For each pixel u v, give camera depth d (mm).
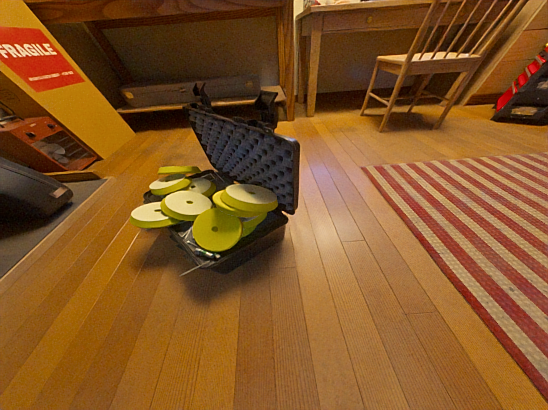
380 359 400
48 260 645
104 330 472
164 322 478
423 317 453
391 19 1137
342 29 1162
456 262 548
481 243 591
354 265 565
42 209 676
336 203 778
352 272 549
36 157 938
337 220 706
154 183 668
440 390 361
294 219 723
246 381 386
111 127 1317
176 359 420
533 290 480
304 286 526
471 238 607
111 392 385
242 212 429
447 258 559
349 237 644
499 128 1236
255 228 548
